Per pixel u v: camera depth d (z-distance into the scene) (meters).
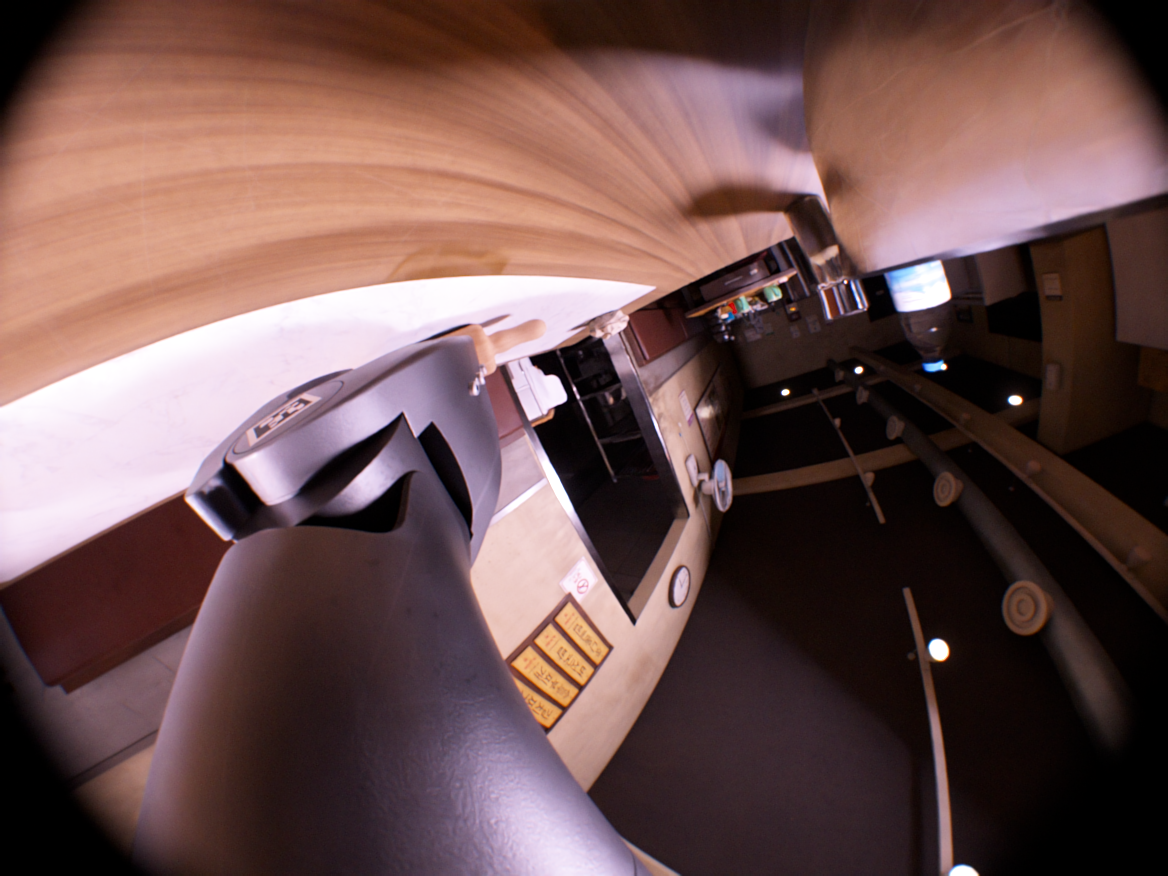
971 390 0.964
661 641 1.136
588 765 0.487
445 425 0.080
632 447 5.178
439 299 0.123
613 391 1.979
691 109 0.051
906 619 0.427
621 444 5.034
